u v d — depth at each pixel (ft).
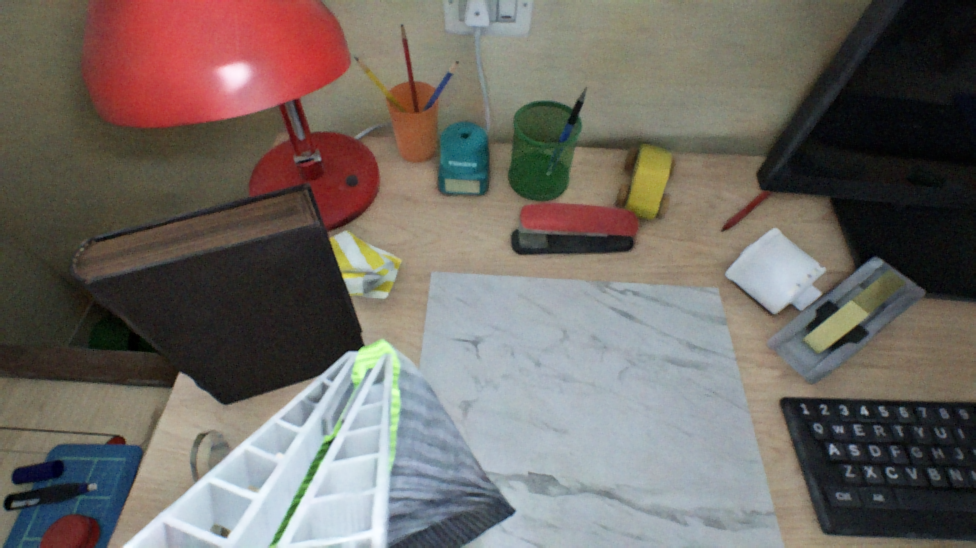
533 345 1.786
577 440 1.599
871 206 2.118
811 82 2.207
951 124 1.524
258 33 0.749
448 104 2.427
